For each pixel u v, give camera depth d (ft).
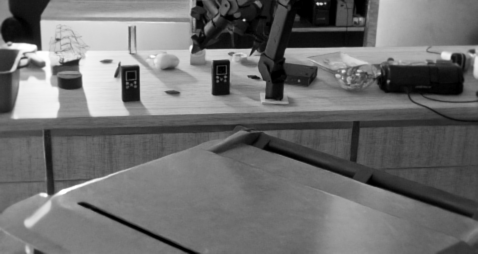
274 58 9.097
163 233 5.120
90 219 5.192
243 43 18.709
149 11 14.897
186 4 15.425
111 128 8.890
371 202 6.269
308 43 18.884
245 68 10.358
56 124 8.738
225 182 6.108
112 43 14.593
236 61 10.575
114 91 9.472
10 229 5.367
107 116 8.785
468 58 10.432
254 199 5.844
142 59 10.570
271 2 10.722
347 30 17.359
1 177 8.921
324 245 5.218
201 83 9.804
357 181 6.594
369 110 9.187
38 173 8.963
